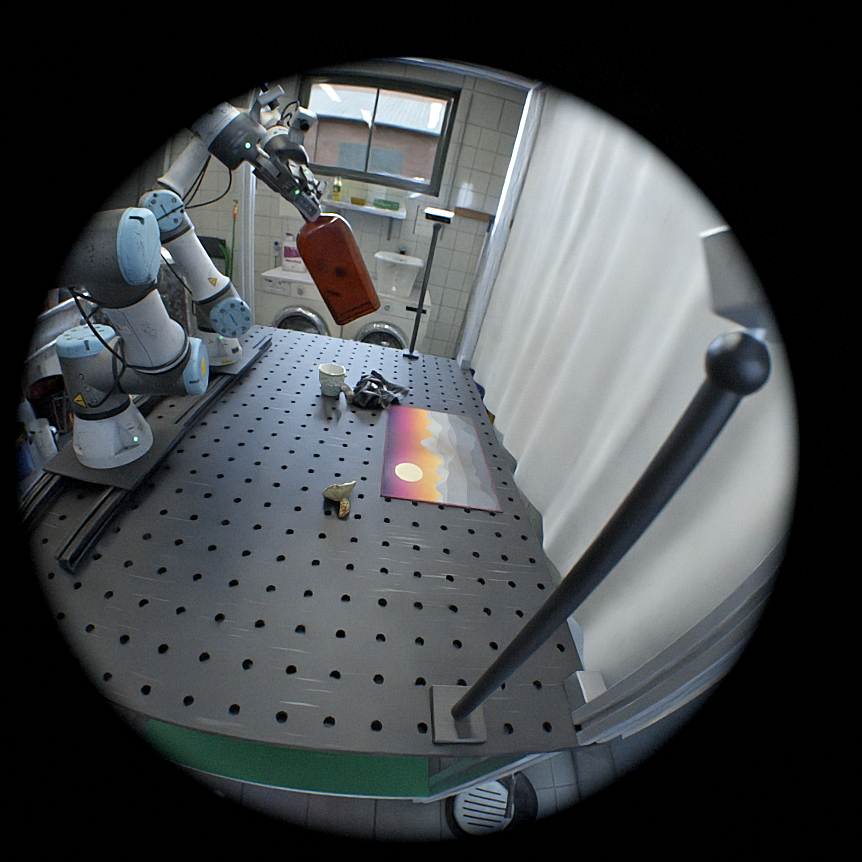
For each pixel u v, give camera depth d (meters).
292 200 0.450
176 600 0.402
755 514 0.251
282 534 0.521
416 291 2.698
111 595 0.391
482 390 3.081
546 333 0.751
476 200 2.451
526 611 0.490
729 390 0.119
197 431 0.680
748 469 0.273
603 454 0.480
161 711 0.298
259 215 2.519
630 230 0.464
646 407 0.409
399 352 1.283
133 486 0.489
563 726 0.364
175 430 0.613
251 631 0.394
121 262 0.267
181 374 0.472
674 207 0.380
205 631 0.381
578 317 0.624
